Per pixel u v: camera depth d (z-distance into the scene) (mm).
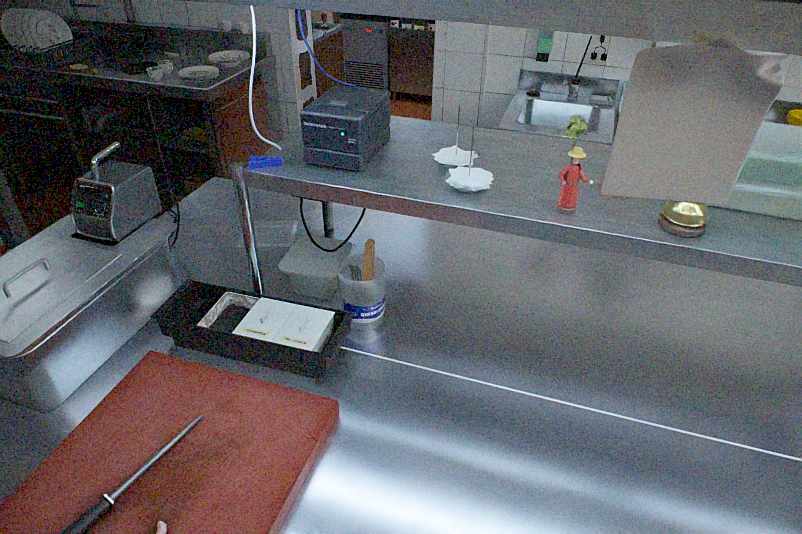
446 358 1360
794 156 1032
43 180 3903
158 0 3359
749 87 563
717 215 1114
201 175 3315
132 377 1235
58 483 1017
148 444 1092
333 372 1318
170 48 3440
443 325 1458
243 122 3128
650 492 1067
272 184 1249
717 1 510
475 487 1075
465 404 1243
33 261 1312
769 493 1065
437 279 1620
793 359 1365
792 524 1012
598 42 2719
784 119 2620
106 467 1047
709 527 1009
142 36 3456
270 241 1774
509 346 1396
